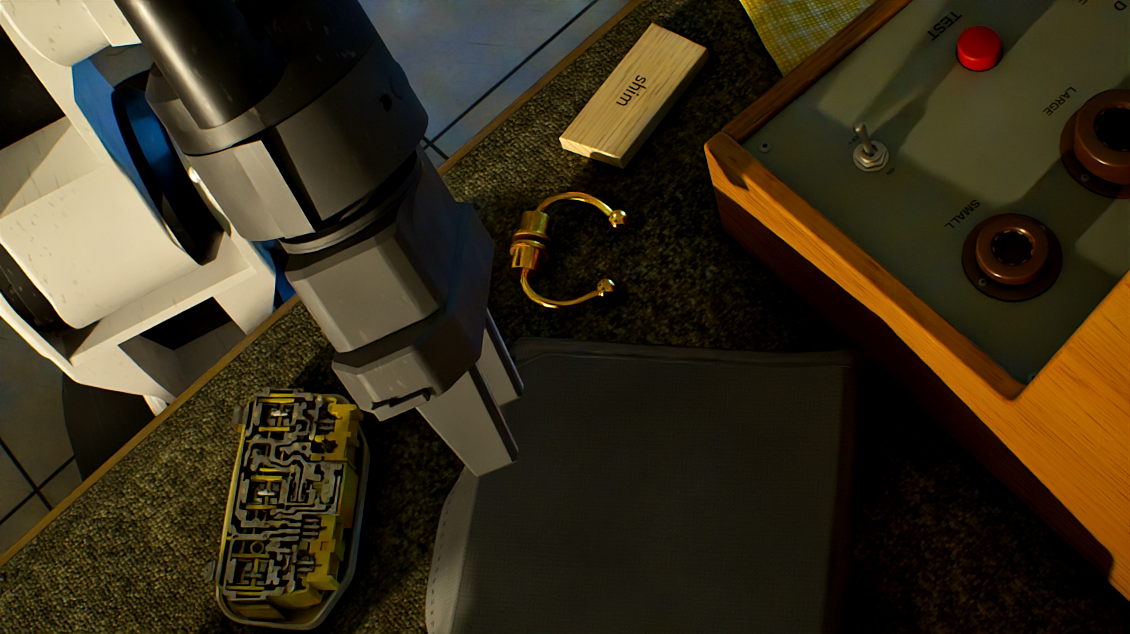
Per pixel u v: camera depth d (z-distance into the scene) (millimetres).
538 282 862
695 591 685
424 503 816
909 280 719
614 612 688
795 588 676
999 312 703
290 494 803
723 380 727
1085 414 606
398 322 617
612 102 890
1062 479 675
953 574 742
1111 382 566
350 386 626
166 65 539
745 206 782
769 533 690
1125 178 710
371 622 793
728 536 693
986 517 751
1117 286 512
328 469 800
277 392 831
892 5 784
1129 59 747
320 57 575
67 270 1106
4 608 839
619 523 706
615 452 722
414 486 822
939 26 778
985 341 698
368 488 827
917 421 781
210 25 532
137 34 537
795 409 713
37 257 1090
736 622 675
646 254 856
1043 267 699
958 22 777
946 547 749
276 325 884
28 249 1083
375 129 592
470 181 901
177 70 538
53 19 562
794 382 719
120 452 873
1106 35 756
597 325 842
